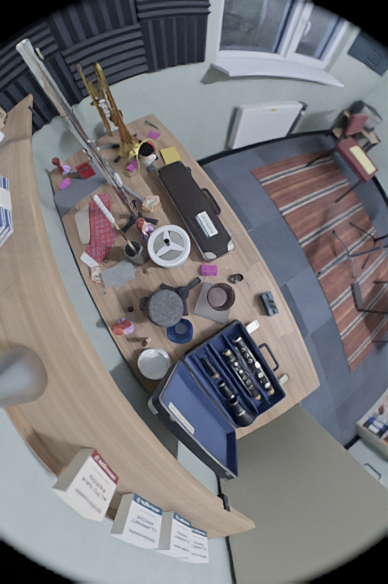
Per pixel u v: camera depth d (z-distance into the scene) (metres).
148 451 0.176
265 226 1.426
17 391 0.124
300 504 0.287
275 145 1.461
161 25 0.179
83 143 0.244
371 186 1.461
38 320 0.181
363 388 1.375
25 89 0.198
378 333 1.392
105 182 0.658
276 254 1.419
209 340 0.588
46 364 0.179
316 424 0.626
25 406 0.176
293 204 1.430
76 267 0.656
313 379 0.634
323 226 1.426
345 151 0.954
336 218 1.431
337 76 0.486
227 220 0.655
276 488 0.418
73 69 0.252
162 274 0.647
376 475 0.607
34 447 0.152
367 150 1.222
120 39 0.203
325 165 1.454
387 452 0.707
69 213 0.655
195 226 0.595
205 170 1.443
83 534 0.078
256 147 1.457
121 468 0.174
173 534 0.118
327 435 0.524
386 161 1.078
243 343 0.593
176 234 0.565
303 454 0.513
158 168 0.604
